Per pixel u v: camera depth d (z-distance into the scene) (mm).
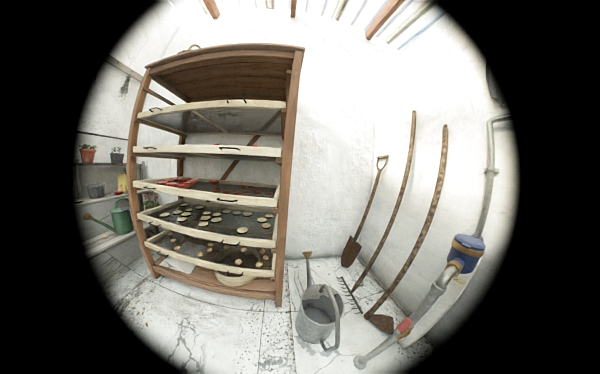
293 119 390
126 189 420
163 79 373
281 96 752
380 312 378
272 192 646
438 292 100
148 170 680
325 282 673
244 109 414
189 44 586
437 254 310
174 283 406
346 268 807
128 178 304
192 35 568
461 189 260
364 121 883
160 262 412
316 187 882
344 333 306
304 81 791
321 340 260
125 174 410
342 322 369
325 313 431
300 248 917
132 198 321
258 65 451
